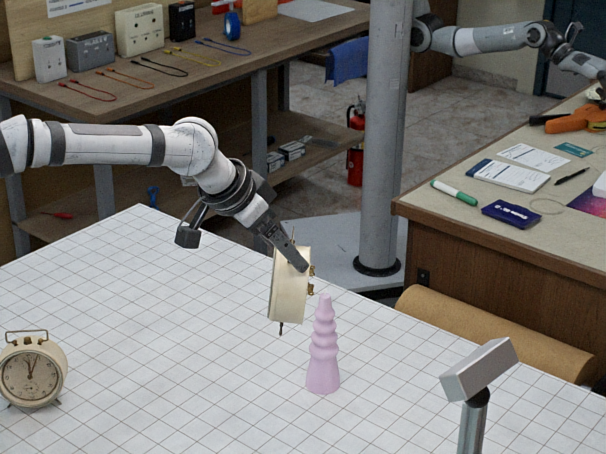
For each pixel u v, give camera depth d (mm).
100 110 2800
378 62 2733
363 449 1487
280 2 3858
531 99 5368
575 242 1971
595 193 2154
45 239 3266
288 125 4182
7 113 3172
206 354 1706
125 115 2853
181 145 1094
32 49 3013
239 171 1180
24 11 2946
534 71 5365
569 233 2006
